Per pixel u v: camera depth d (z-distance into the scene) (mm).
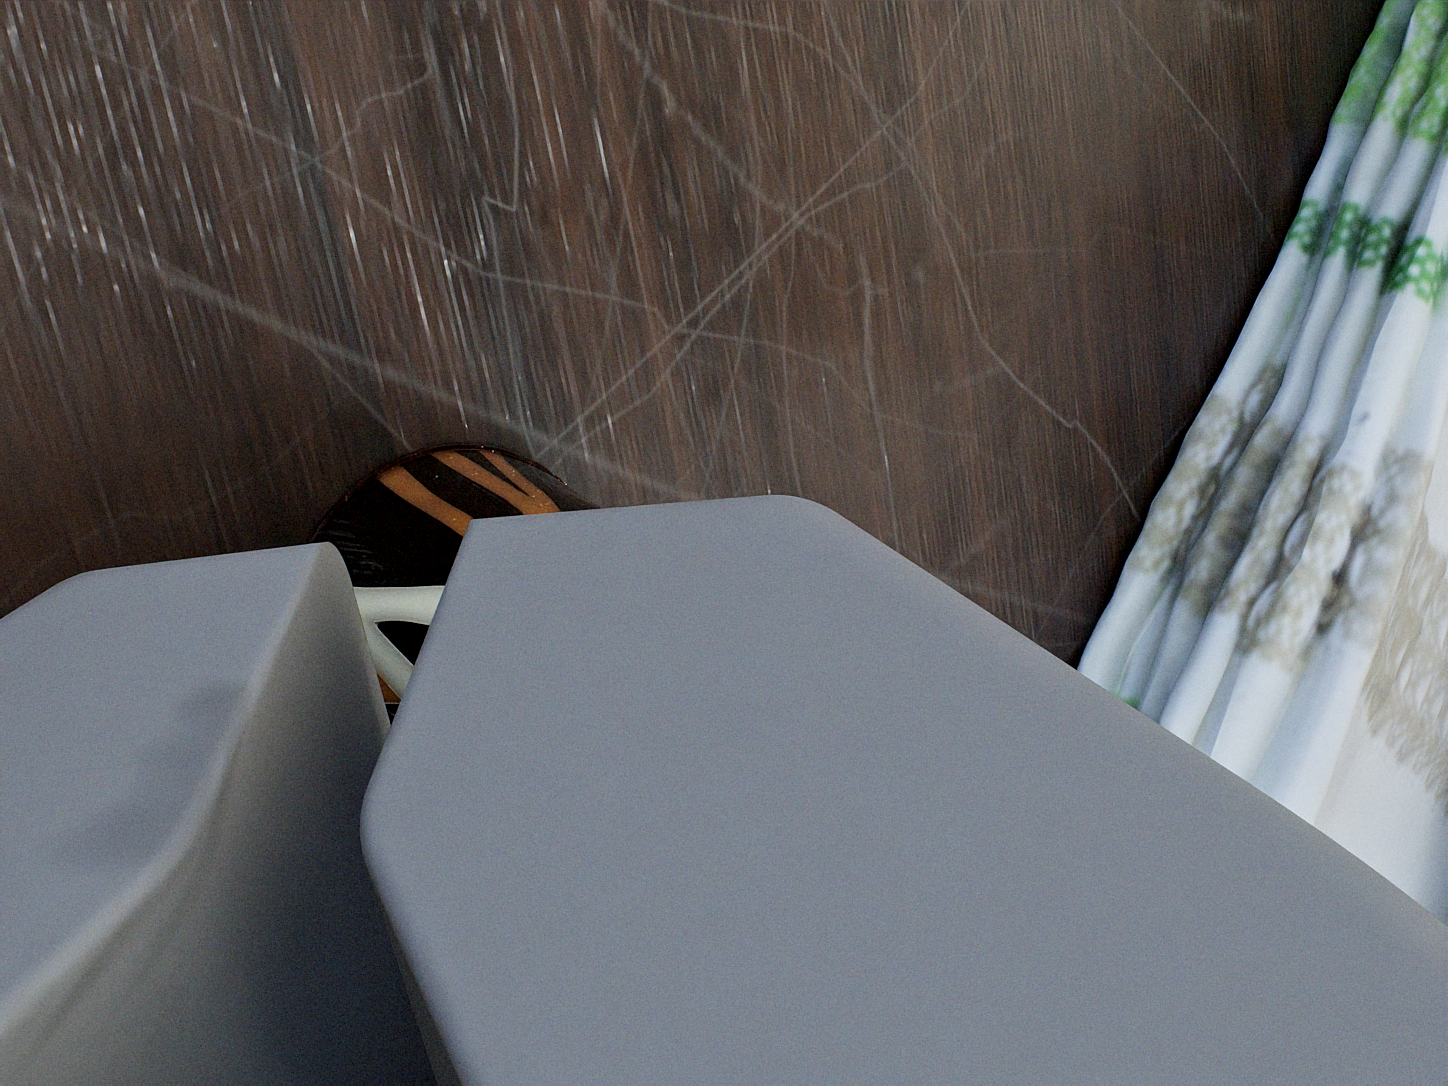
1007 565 153
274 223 104
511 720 51
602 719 51
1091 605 162
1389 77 164
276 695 58
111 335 99
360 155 107
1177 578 161
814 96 129
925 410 143
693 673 53
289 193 104
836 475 138
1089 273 152
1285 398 159
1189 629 156
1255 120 164
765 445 132
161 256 100
